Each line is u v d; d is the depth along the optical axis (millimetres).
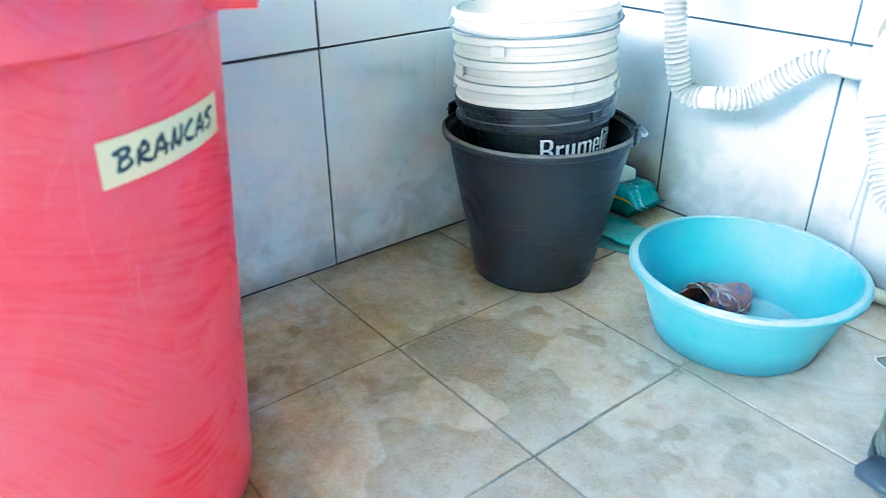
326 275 1322
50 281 533
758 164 1357
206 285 675
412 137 1352
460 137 1300
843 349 1105
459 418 975
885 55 1043
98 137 521
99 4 482
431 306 1226
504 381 1044
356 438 943
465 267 1344
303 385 1041
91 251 547
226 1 582
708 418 970
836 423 959
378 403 1004
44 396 569
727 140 1394
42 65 474
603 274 1316
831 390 1019
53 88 484
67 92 492
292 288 1282
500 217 1181
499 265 1247
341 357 1100
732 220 1229
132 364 613
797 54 1241
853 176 1226
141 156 557
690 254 1238
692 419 969
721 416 973
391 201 1377
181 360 662
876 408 984
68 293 547
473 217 1234
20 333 536
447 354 1104
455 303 1234
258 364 1086
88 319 566
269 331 1164
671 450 918
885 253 1222
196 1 570
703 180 1462
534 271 1228
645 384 1035
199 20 579
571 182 1123
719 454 911
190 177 618
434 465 899
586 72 1092
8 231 500
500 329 1162
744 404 995
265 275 1264
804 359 1032
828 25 1188
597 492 857
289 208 1245
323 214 1293
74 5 469
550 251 1202
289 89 1164
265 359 1097
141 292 597
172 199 601
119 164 541
